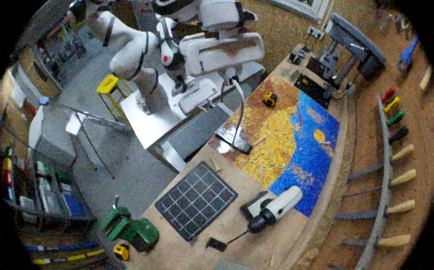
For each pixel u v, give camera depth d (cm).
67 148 123.8
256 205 46.0
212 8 19.1
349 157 50.0
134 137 161.8
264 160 62.5
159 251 43.3
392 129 22.2
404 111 15.5
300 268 30.9
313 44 115.1
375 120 32.4
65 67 278.9
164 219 49.9
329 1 58.5
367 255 8.8
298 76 91.2
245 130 68.6
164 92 69.6
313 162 62.4
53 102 47.2
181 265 41.2
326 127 72.2
